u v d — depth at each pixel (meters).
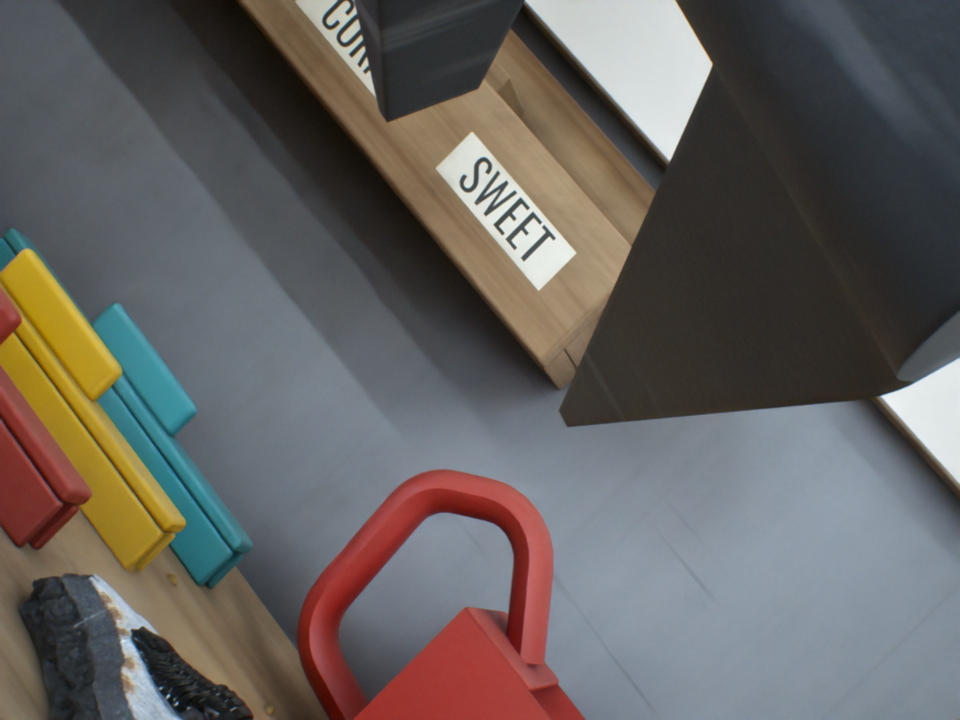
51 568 0.507
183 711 0.425
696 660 0.696
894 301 0.064
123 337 0.675
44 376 0.587
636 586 0.707
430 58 0.141
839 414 0.703
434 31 0.138
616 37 0.737
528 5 0.750
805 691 0.684
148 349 0.672
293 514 0.744
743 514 0.703
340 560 0.624
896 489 0.693
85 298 0.786
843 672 0.683
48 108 0.810
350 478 0.742
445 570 0.725
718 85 0.084
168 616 0.580
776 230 0.084
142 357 0.672
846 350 0.083
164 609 0.582
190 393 0.765
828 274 0.081
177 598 0.606
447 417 0.738
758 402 0.095
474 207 0.689
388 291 0.755
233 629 0.644
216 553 0.644
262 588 0.740
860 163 0.063
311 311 0.761
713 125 0.086
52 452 0.500
